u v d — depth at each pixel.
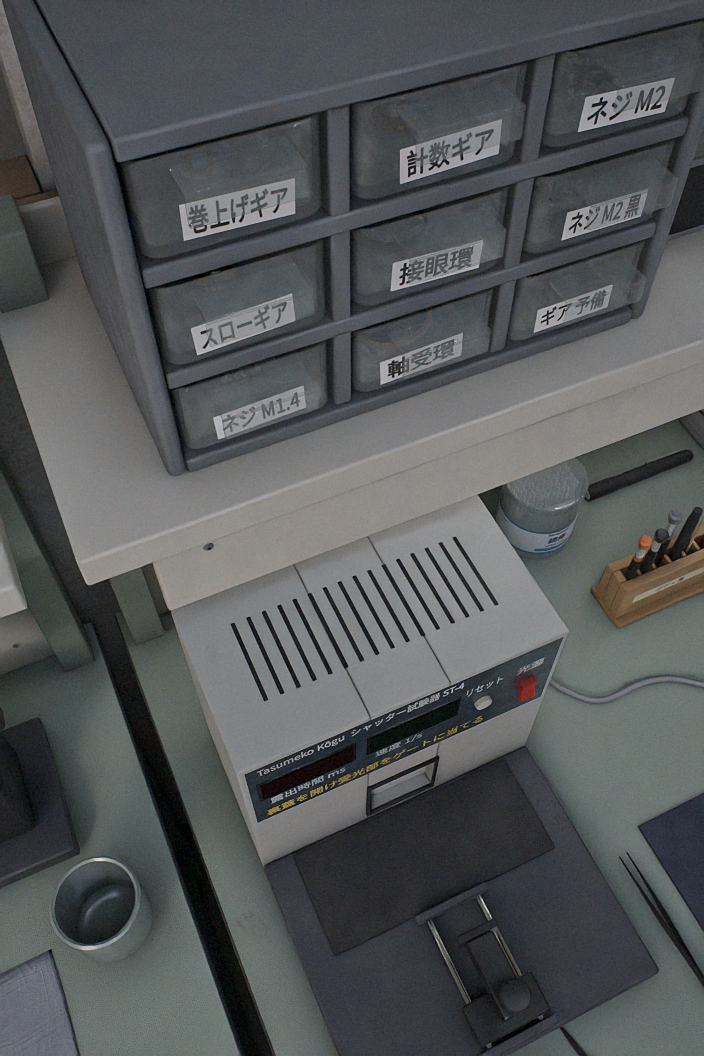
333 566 0.683
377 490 0.522
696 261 0.583
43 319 0.552
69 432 0.500
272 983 0.726
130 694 1.126
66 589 0.916
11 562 0.461
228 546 0.502
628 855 0.779
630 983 0.708
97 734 0.846
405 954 0.720
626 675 0.880
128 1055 0.697
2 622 0.819
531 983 0.692
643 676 0.880
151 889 0.767
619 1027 0.708
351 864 0.758
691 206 0.578
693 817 0.799
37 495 0.799
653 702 0.864
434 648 0.644
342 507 0.520
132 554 0.464
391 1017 0.694
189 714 0.857
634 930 0.730
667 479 1.017
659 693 0.870
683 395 0.589
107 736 0.845
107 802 0.809
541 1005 0.683
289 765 0.617
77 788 0.817
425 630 0.652
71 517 0.468
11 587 0.444
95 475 0.483
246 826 0.798
